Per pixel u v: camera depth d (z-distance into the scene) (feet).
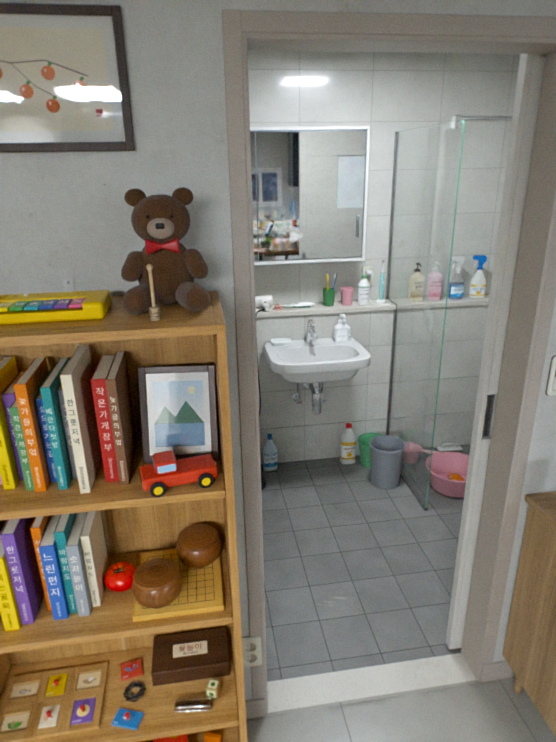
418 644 7.022
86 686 5.051
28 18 3.524
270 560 8.561
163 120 3.881
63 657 5.370
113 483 3.994
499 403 5.584
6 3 3.461
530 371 5.086
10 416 3.868
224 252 4.276
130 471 4.091
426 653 6.891
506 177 4.939
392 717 6.102
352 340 10.364
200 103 3.878
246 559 5.355
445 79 9.666
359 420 11.310
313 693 6.395
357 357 9.448
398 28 3.891
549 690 5.479
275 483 10.633
